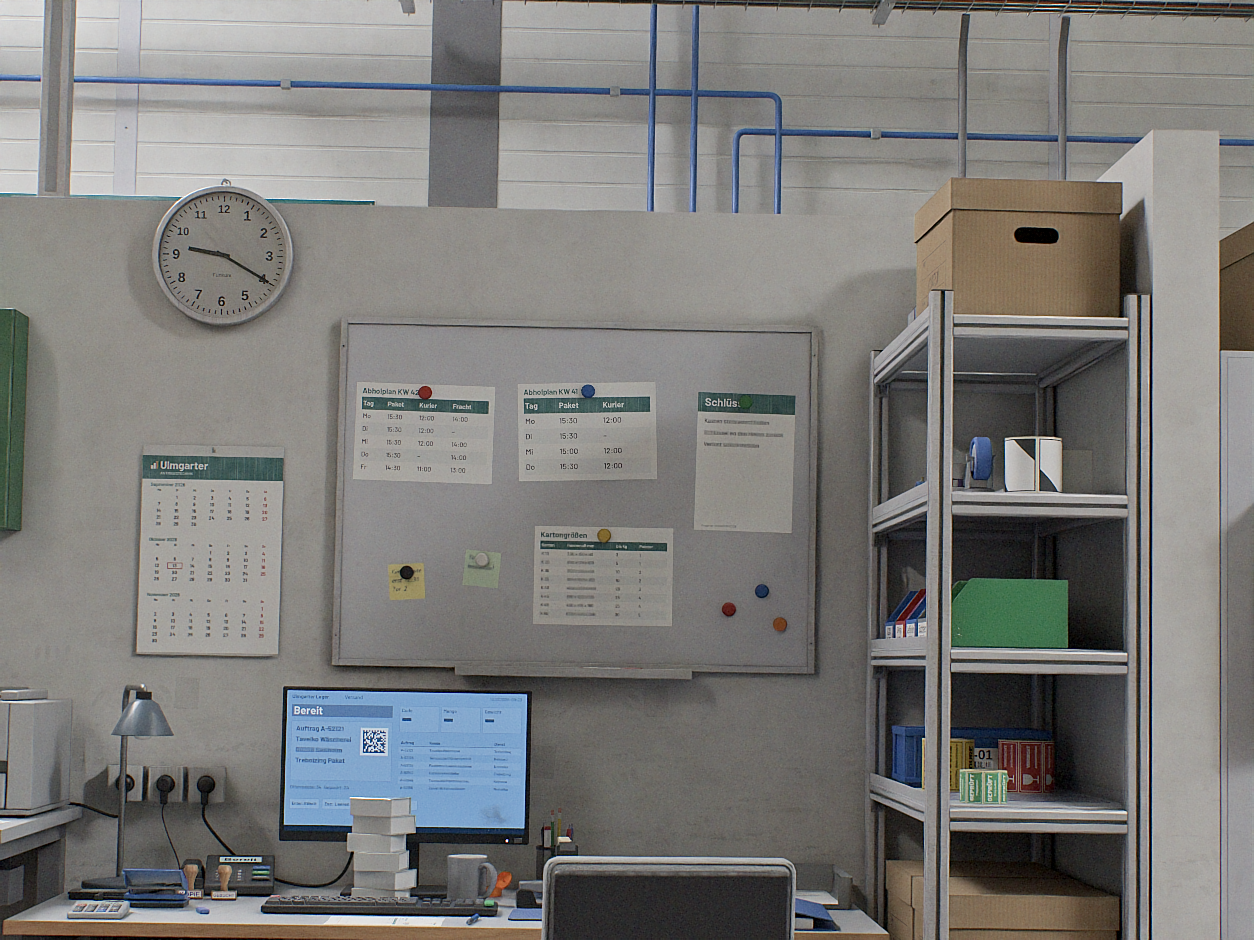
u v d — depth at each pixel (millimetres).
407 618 5417
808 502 5458
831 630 5452
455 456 5447
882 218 5525
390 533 5431
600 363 5471
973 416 5495
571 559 5435
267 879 5135
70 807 5307
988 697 5448
